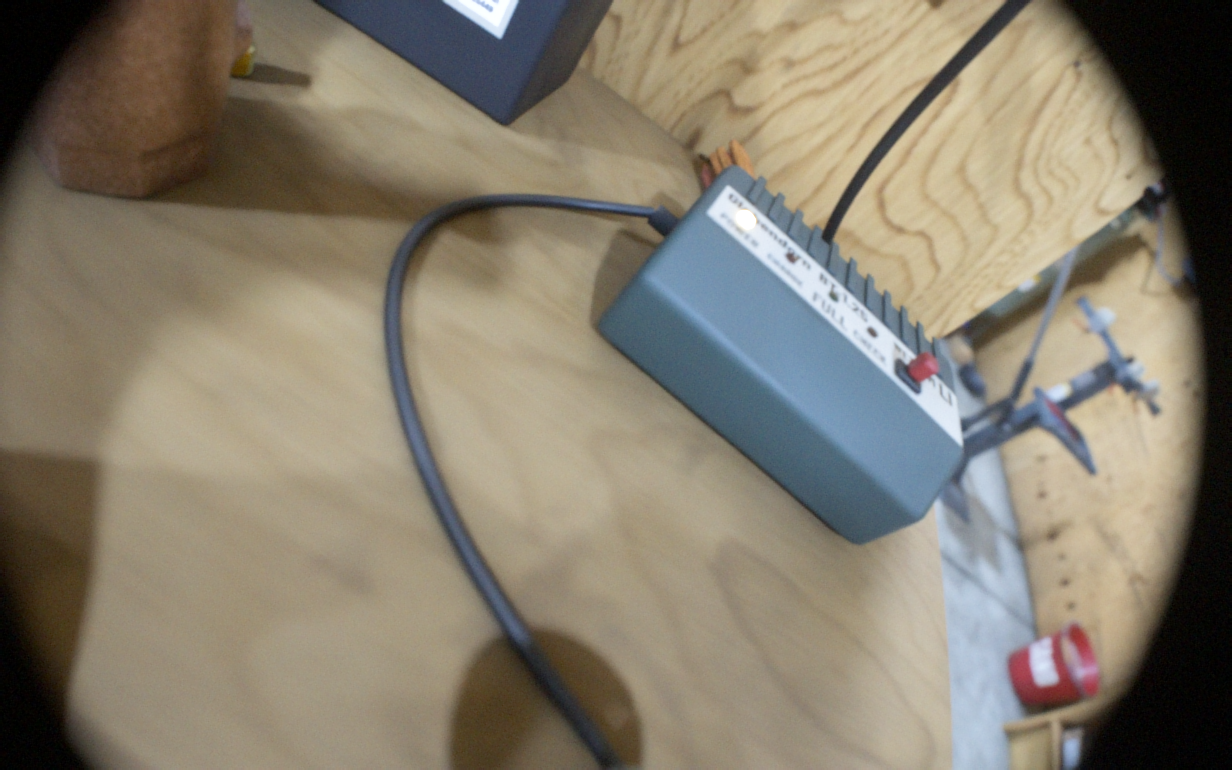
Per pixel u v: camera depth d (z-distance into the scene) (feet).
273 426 0.396
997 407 6.498
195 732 0.277
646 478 0.555
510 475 0.477
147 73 0.342
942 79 0.502
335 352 0.454
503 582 0.423
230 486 0.359
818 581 0.603
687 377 0.592
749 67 0.953
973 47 0.460
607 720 0.404
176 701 0.280
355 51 0.699
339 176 0.562
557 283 0.648
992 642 5.963
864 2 0.820
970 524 7.096
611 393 0.595
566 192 0.764
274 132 0.549
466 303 0.558
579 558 0.468
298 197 0.520
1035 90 0.801
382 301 0.506
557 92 0.924
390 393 0.460
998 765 4.907
